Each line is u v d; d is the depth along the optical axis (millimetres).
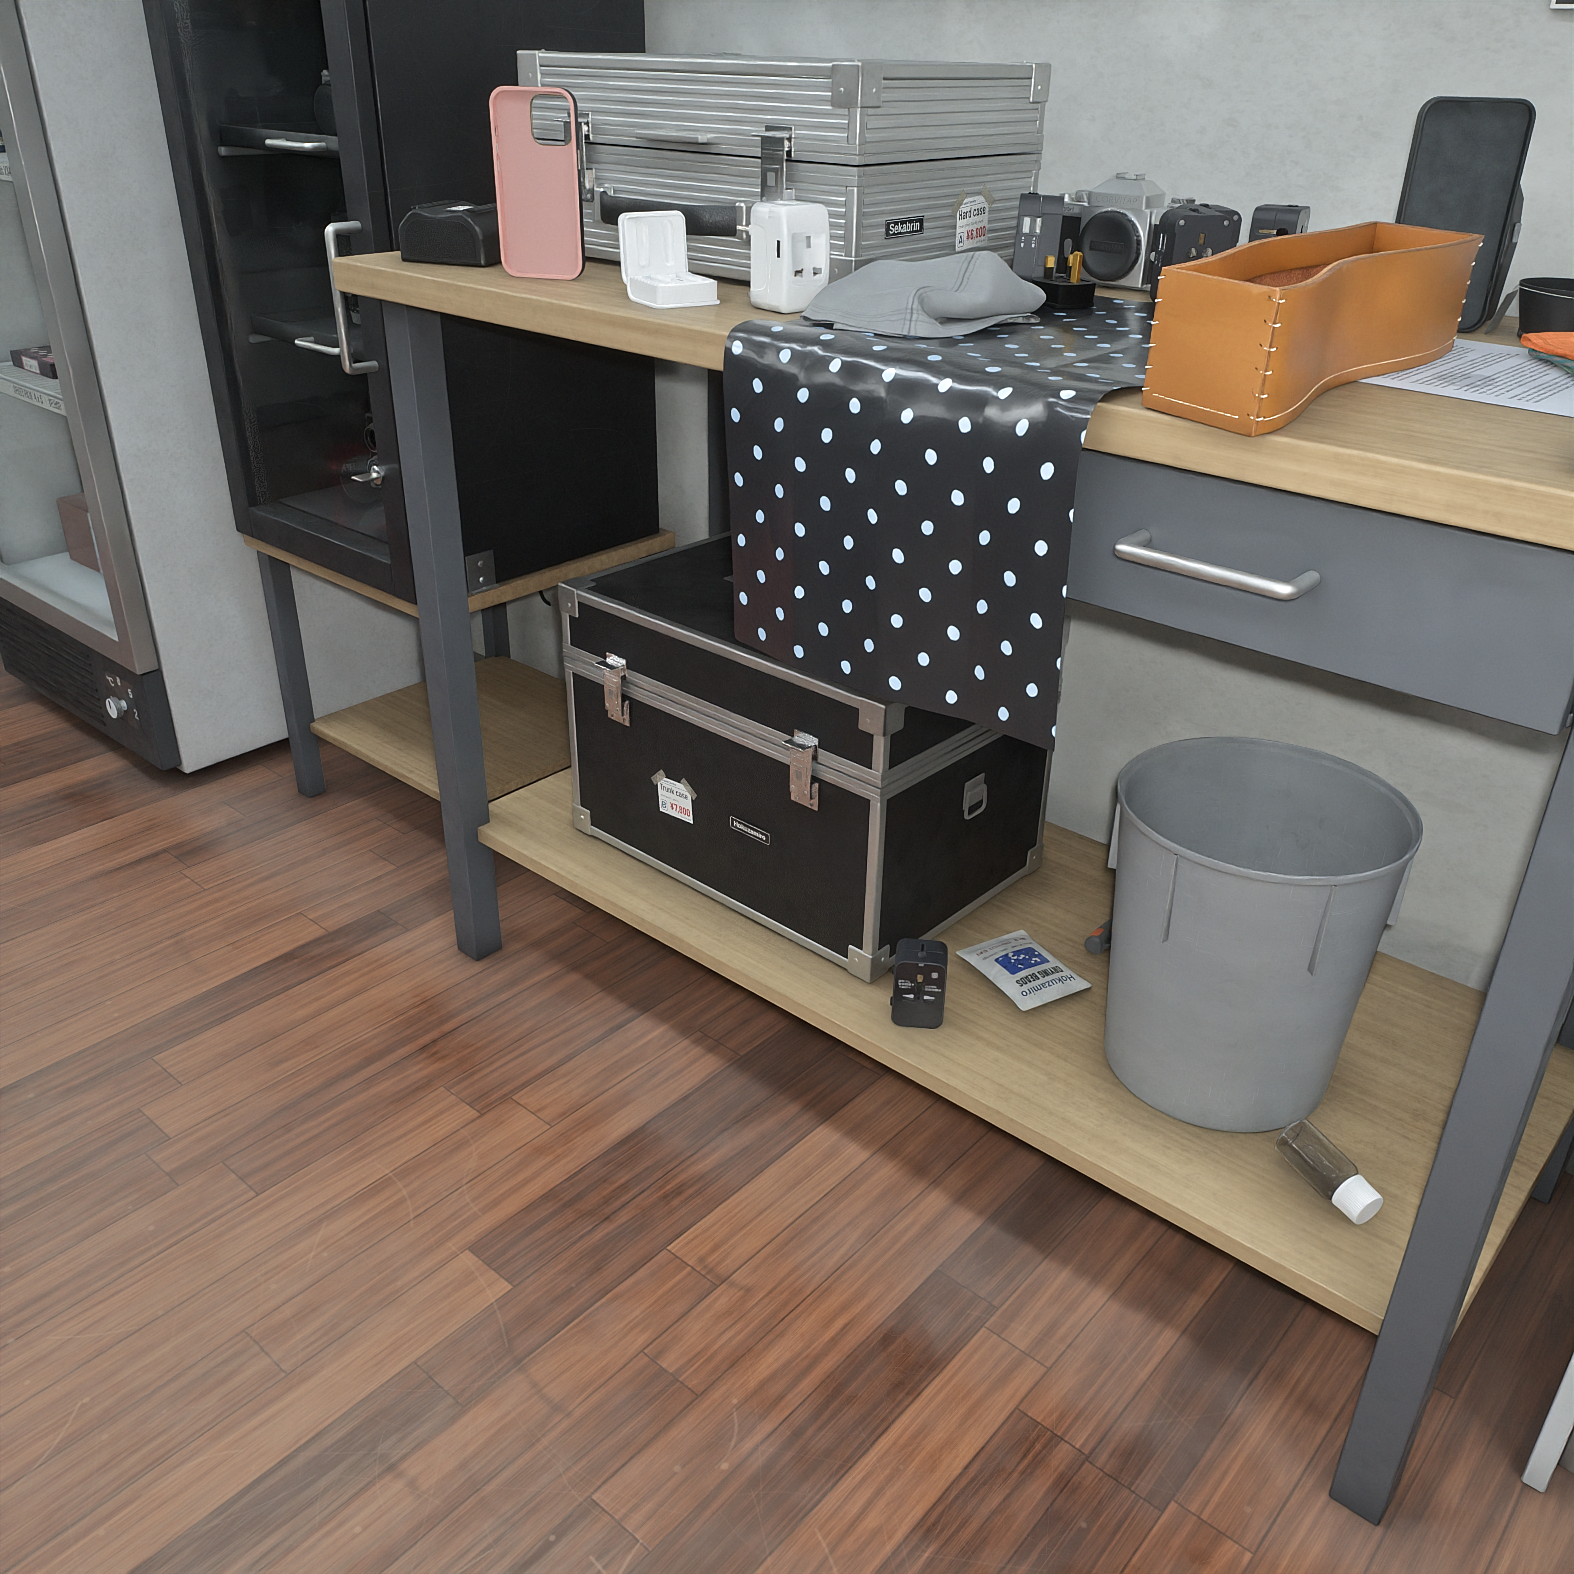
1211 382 791
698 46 1623
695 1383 1165
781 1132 1434
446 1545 1036
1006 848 1481
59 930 1727
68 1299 1228
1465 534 750
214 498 1942
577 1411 1139
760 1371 1177
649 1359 1185
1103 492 884
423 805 2024
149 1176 1361
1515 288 1162
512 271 1239
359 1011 1597
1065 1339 1212
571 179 1197
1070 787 1648
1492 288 1070
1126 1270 1282
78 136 1665
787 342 994
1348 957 1097
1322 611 817
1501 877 1346
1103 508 888
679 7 1621
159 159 1742
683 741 1421
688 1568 1024
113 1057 1517
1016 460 874
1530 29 1092
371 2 1344
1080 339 1024
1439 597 771
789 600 1057
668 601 1432
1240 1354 1202
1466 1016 1335
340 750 2173
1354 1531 1060
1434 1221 934
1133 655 1528
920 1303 1244
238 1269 1262
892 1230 1319
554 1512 1061
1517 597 744
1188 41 1263
